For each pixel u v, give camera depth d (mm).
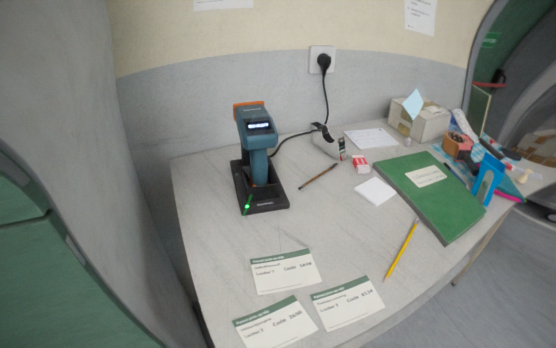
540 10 1303
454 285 1208
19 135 143
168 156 713
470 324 992
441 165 675
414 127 792
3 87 144
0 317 191
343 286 412
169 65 576
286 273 434
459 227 482
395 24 736
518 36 1374
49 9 217
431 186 598
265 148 499
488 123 1771
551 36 1340
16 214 144
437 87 994
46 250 169
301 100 783
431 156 711
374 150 753
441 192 580
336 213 550
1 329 199
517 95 1477
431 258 444
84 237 223
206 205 561
